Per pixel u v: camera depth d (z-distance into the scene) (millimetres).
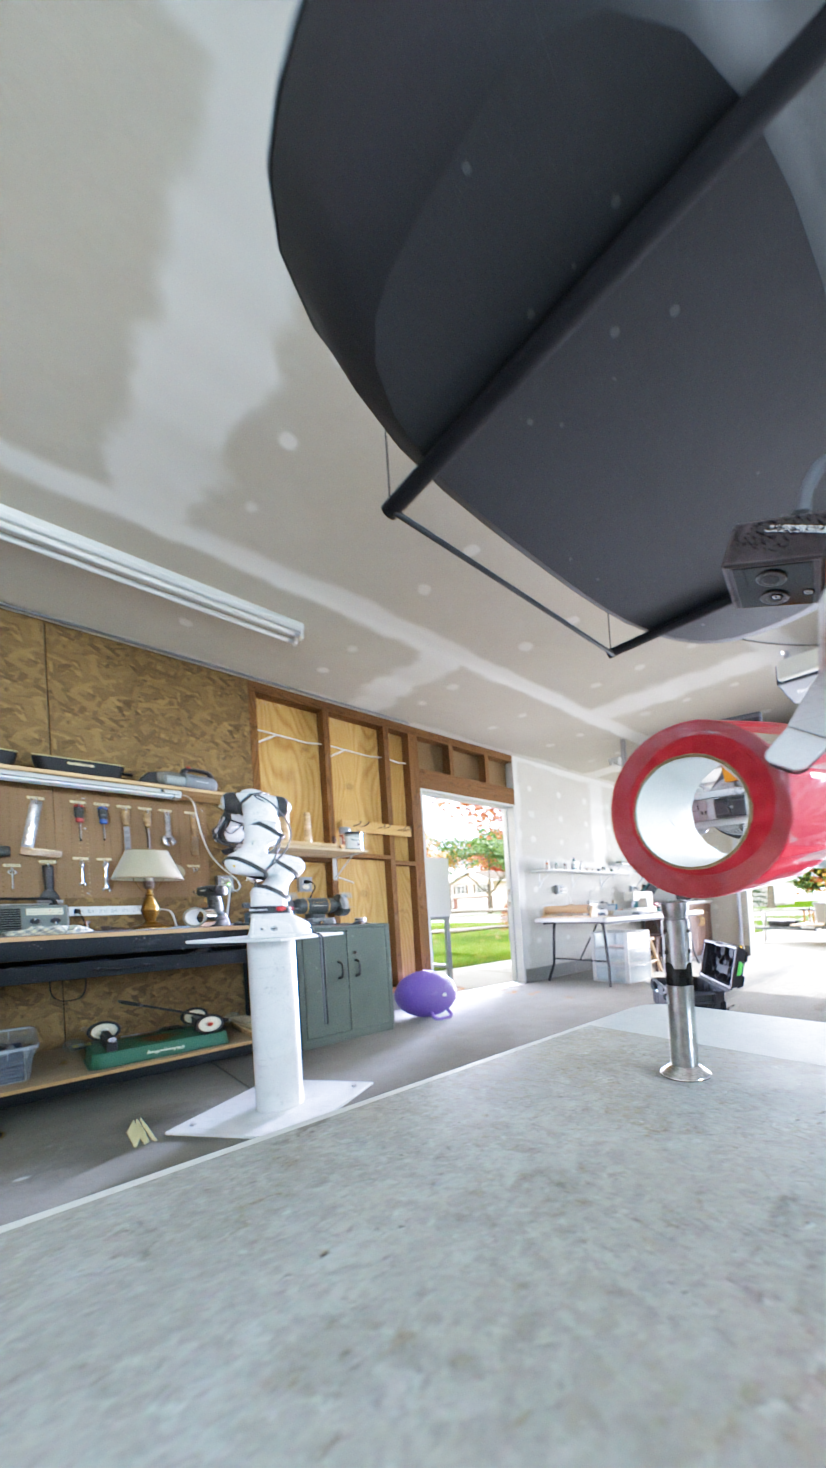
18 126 783
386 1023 2655
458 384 796
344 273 664
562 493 1015
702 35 484
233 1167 219
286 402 1220
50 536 1575
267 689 2714
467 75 505
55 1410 113
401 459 1386
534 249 636
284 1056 1615
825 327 735
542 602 2064
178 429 1277
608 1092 290
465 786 3746
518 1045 2291
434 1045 2342
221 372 1147
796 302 703
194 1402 114
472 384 797
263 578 1854
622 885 5339
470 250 634
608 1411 108
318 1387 116
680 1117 253
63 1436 107
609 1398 111
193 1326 135
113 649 2227
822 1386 112
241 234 916
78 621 2079
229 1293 146
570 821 4708
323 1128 256
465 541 1705
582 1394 112
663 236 613
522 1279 148
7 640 1980
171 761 2366
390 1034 2580
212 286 990
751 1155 214
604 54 491
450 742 3662
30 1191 1195
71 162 822
